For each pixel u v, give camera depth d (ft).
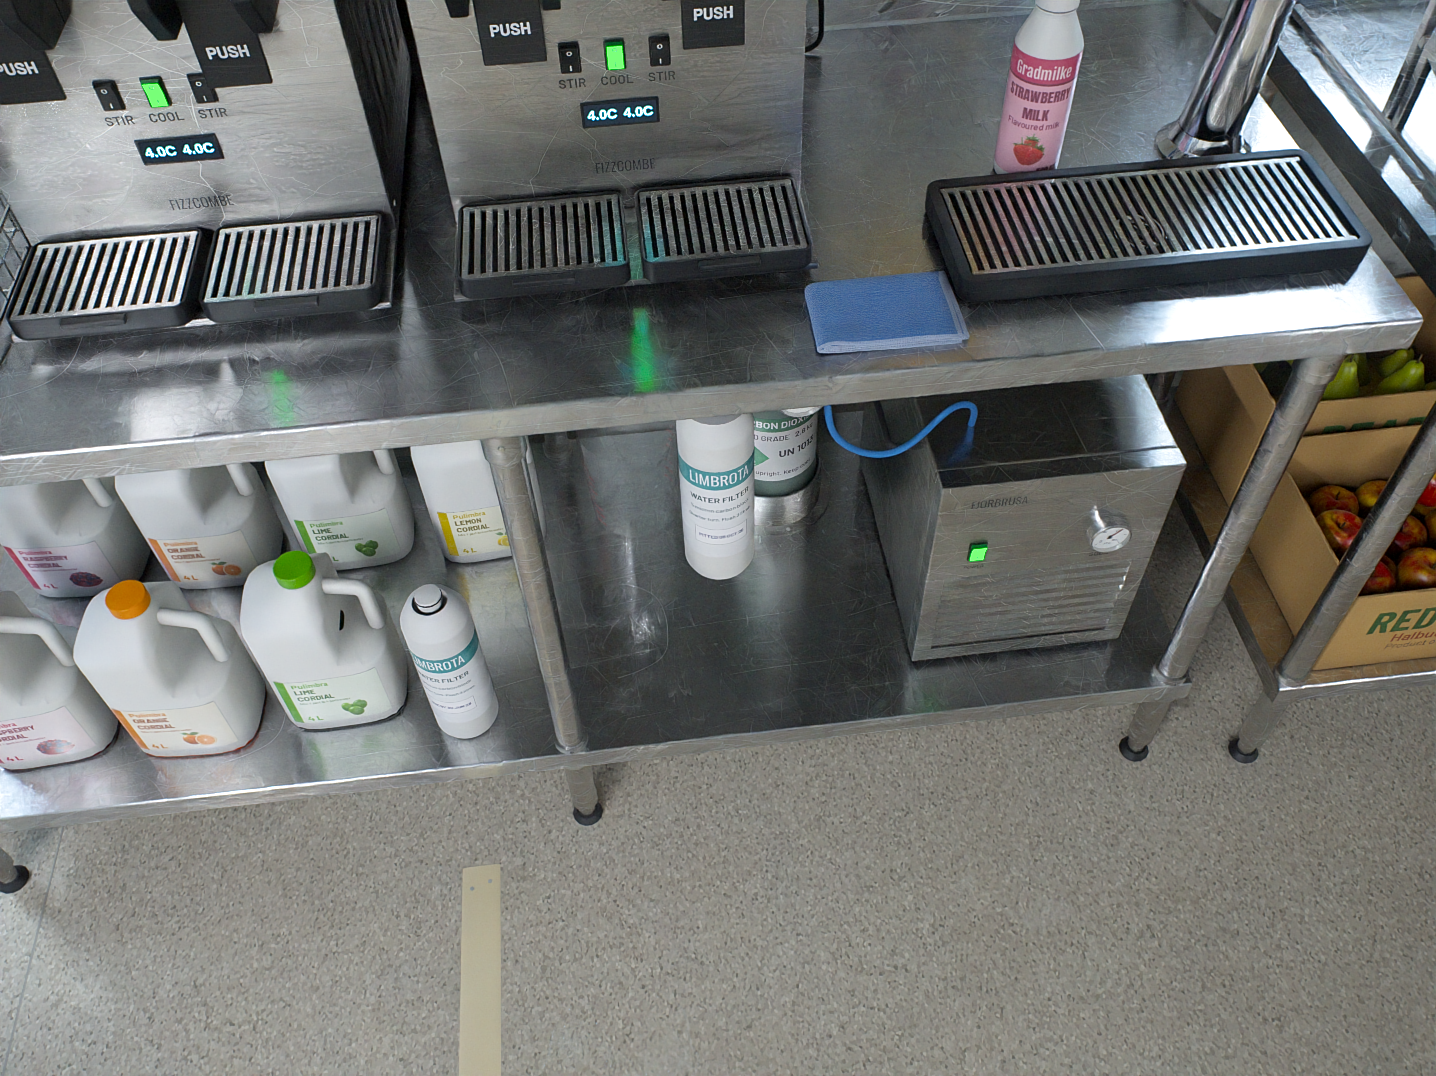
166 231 4.013
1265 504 4.673
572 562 6.158
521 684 5.704
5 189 3.859
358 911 5.774
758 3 3.679
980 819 6.002
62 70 3.589
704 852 5.924
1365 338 3.888
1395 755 6.174
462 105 3.821
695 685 5.679
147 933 5.728
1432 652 5.653
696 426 4.312
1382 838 5.893
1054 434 4.928
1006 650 5.705
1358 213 6.268
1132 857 5.860
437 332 3.916
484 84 3.776
